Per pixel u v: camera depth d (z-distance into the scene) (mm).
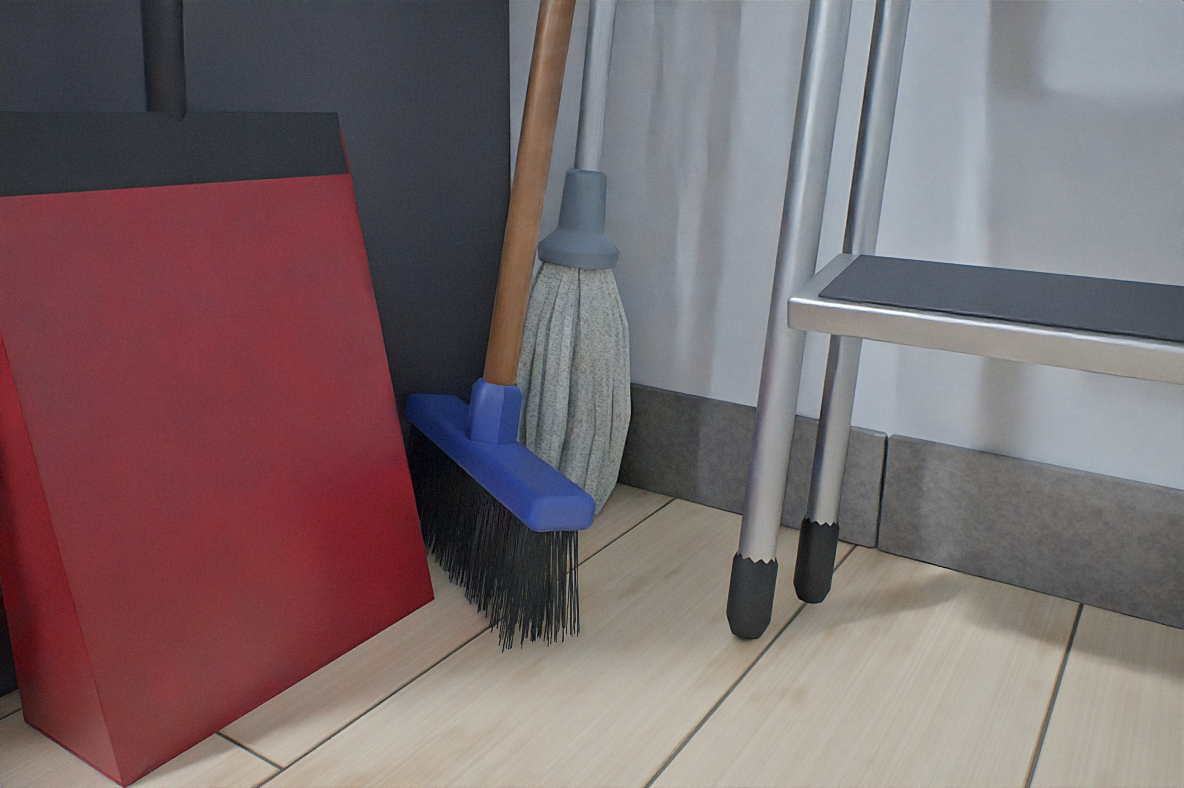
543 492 588
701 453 835
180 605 518
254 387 561
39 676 513
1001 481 700
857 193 609
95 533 480
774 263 766
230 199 551
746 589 618
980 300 521
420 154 778
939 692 582
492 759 516
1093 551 676
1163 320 477
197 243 533
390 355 789
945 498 725
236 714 544
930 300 527
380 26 719
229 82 619
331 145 614
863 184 607
